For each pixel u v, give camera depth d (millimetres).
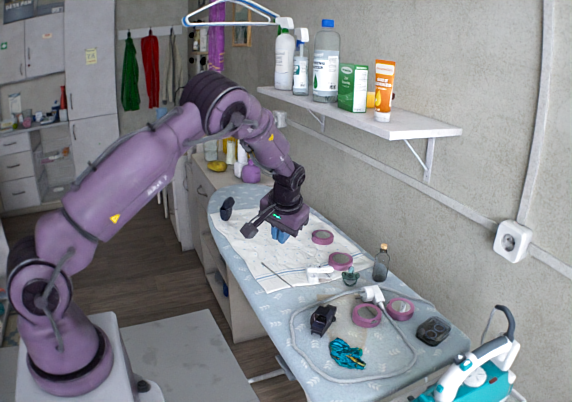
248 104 453
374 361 706
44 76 3293
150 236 3026
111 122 3374
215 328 765
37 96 3335
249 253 1078
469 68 795
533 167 672
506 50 682
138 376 569
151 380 566
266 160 607
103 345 431
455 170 905
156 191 419
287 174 695
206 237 2272
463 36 785
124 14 3439
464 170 876
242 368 1802
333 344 747
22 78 2898
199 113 423
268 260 1051
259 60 2003
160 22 3646
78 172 3397
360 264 1035
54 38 2906
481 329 870
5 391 508
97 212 363
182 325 767
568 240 617
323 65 1032
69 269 359
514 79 683
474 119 817
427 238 1041
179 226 2751
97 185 364
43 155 3521
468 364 504
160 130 410
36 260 332
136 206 404
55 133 3582
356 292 923
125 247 2844
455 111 868
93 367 393
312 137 1591
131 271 2546
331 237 1138
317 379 666
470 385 548
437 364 690
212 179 1745
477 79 781
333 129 1426
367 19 1108
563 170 612
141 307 2194
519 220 725
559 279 642
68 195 361
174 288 2401
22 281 320
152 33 3644
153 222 3259
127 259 2687
